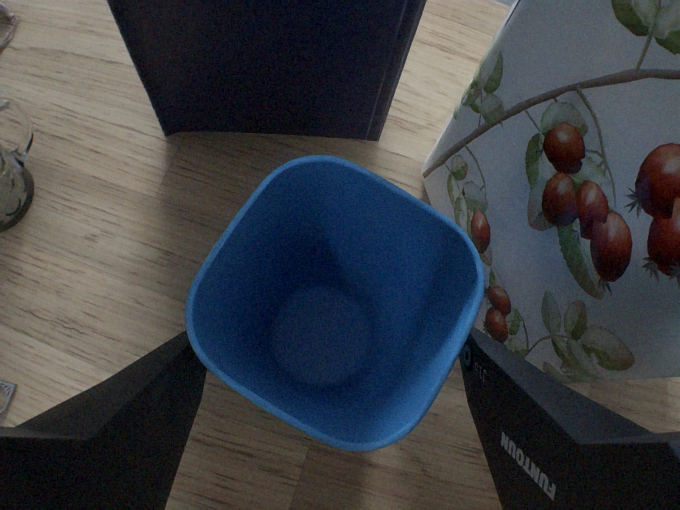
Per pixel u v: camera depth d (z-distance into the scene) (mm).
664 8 72
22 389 181
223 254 112
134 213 209
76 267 199
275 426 192
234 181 220
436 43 257
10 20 231
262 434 191
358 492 189
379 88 190
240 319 149
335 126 221
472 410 114
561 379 149
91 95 223
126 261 203
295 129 224
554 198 127
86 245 202
